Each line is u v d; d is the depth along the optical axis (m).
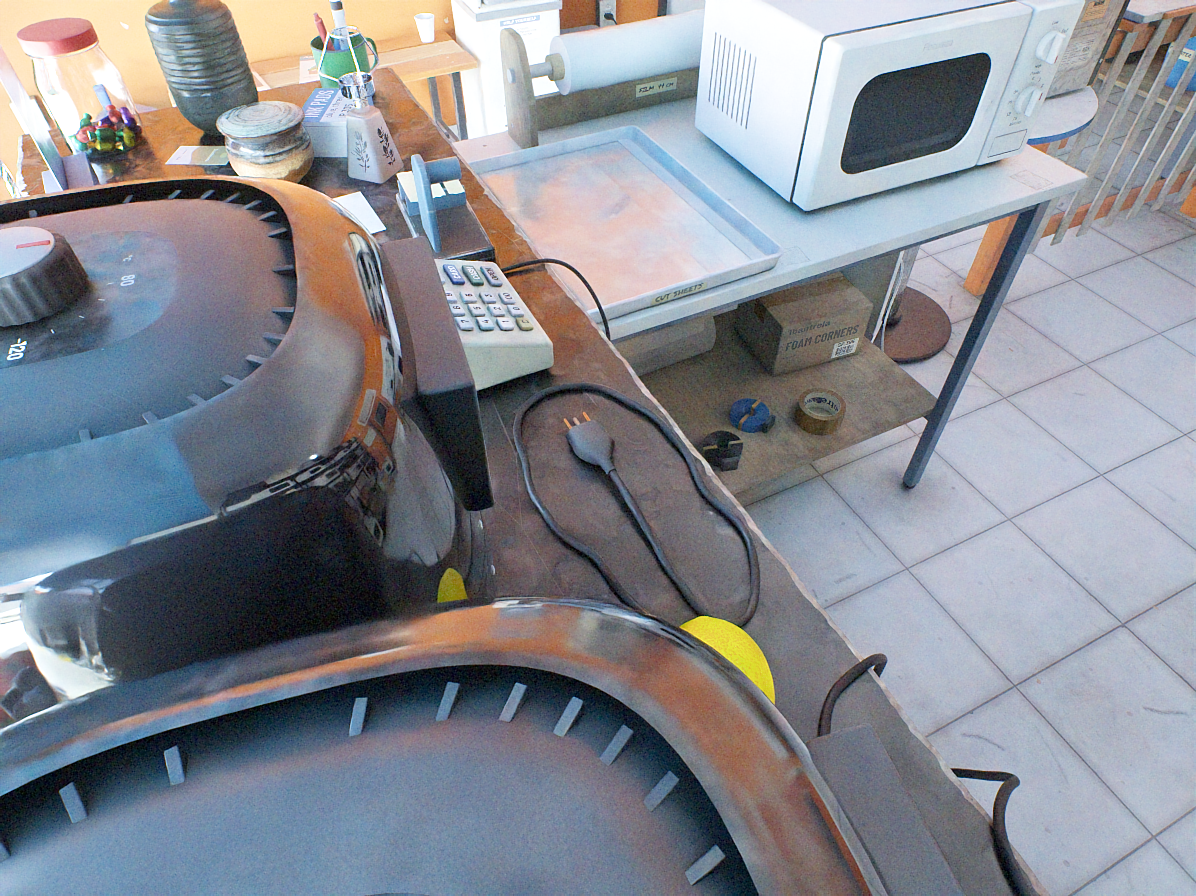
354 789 0.162
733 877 0.160
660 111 1.489
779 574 0.589
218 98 1.051
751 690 0.195
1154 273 2.550
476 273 0.774
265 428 0.262
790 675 0.532
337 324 0.298
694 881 0.154
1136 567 1.758
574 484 0.652
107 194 0.367
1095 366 2.234
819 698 0.521
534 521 0.626
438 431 0.331
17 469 0.241
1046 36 1.153
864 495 1.910
